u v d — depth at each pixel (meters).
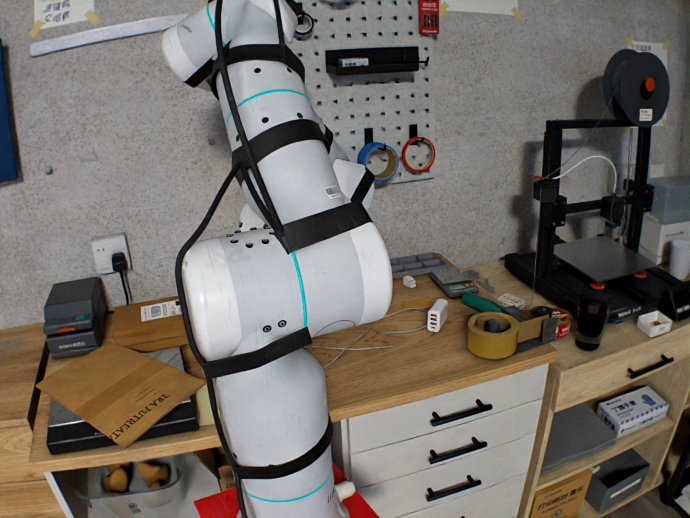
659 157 1.749
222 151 1.304
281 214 0.583
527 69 1.465
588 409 1.553
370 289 0.555
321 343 1.176
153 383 0.988
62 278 1.287
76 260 1.283
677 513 1.506
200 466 1.195
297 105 0.616
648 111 1.246
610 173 1.683
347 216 0.568
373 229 0.568
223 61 0.489
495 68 1.436
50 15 1.041
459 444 1.123
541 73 1.483
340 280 0.541
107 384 0.983
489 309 1.199
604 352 1.177
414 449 1.086
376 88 1.339
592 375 1.185
